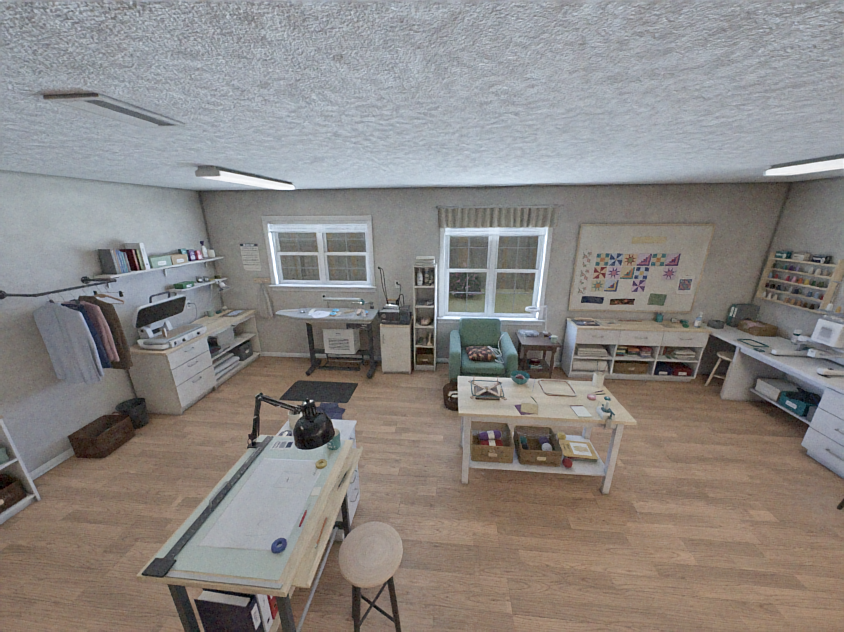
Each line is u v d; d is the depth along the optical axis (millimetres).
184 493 2629
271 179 3168
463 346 4433
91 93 1011
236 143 1696
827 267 3425
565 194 4089
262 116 1249
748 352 3606
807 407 3248
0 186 2544
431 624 1774
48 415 2885
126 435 3232
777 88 1002
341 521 2051
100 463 2957
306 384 4329
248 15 627
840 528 2304
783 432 3326
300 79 917
